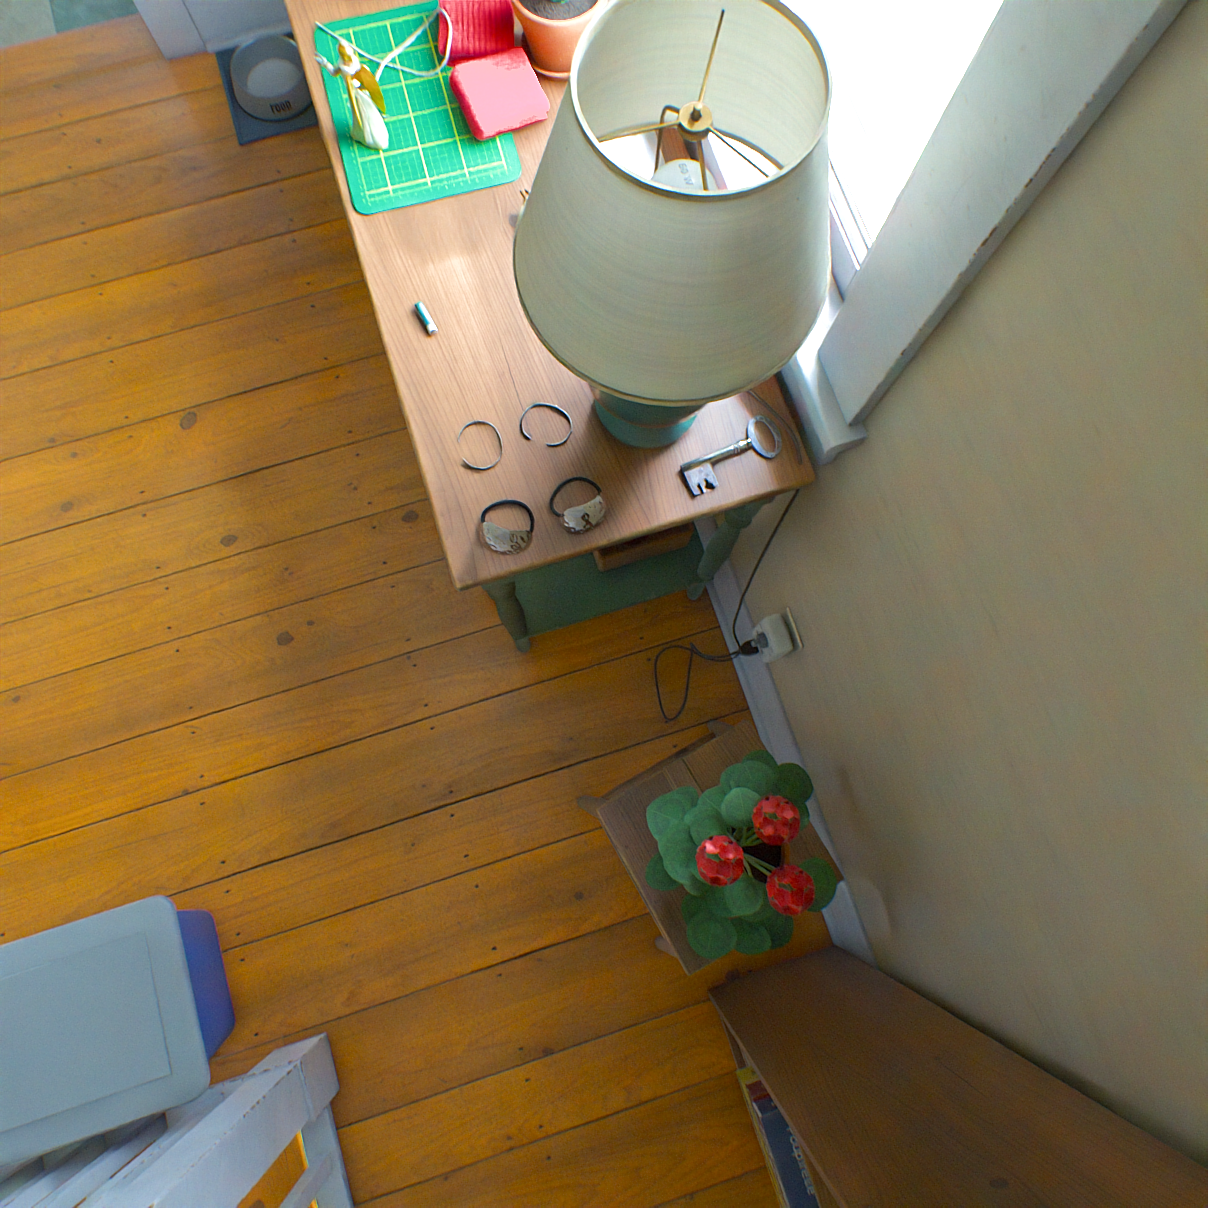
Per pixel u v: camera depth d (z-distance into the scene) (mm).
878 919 1443
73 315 1945
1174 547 558
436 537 1843
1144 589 596
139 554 1828
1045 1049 969
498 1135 1600
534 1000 1650
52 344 1929
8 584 1811
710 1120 1609
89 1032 1391
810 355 958
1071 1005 879
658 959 1668
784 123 717
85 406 1898
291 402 1905
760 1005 1449
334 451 1882
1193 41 442
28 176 2019
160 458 1873
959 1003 1191
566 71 1142
